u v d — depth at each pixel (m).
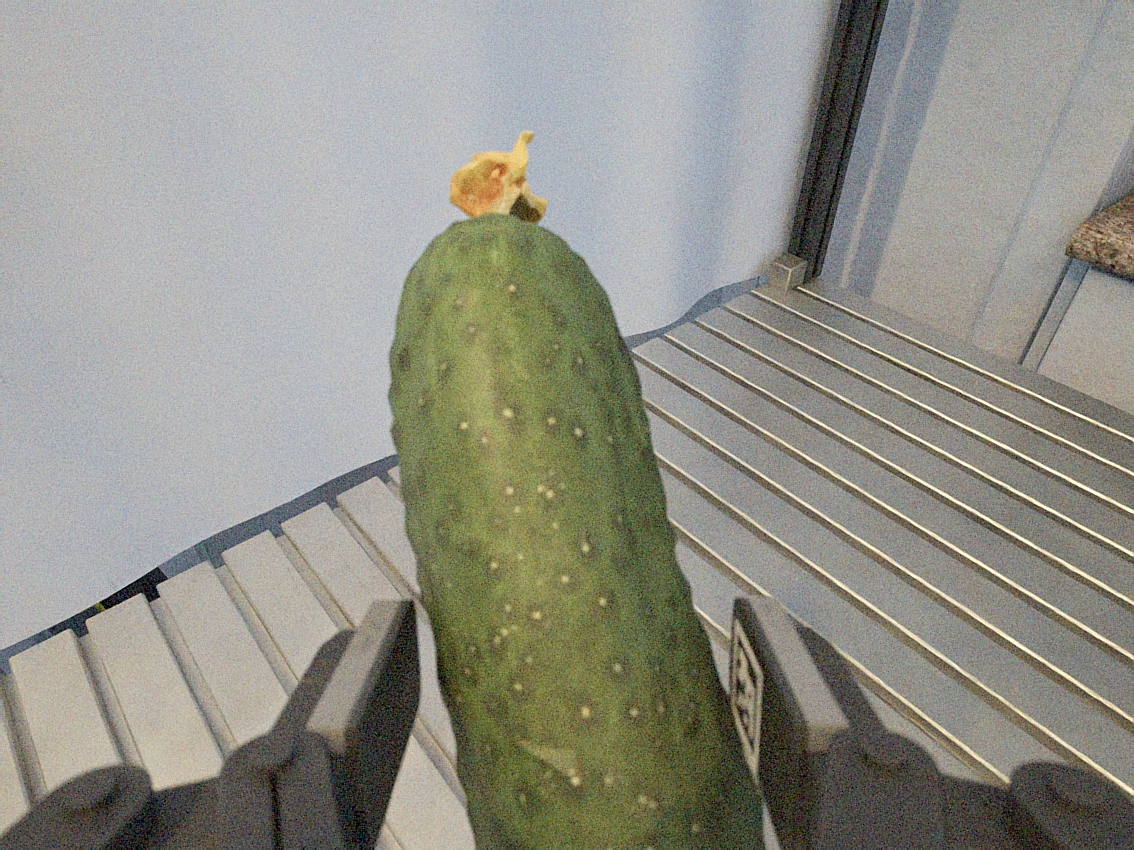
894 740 0.087
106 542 0.468
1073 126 0.719
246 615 0.488
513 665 0.111
